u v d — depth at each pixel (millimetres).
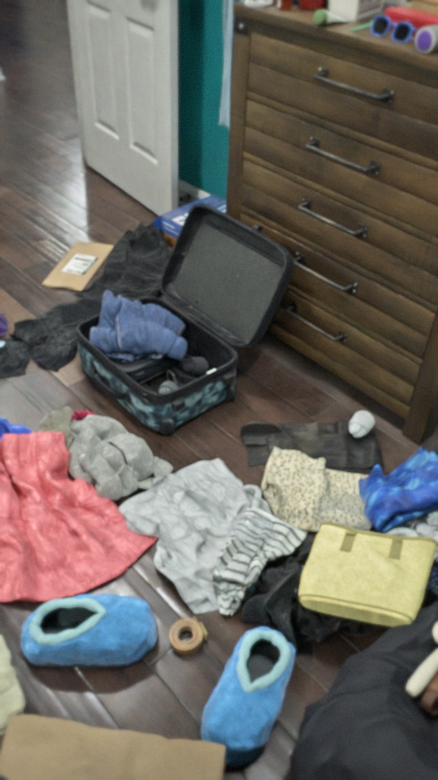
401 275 1871
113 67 3045
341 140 1834
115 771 1210
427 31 1544
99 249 2923
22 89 4518
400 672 1289
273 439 2042
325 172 1920
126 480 1878
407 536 1580
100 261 2848
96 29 3034
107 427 2002
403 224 1799
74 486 1872
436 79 1567
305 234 2077
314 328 2159
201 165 3101
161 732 1413
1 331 2426
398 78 1635
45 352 2362
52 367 2305
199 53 2817
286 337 2348
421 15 1678
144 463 1910
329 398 2246
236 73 2014
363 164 1813
